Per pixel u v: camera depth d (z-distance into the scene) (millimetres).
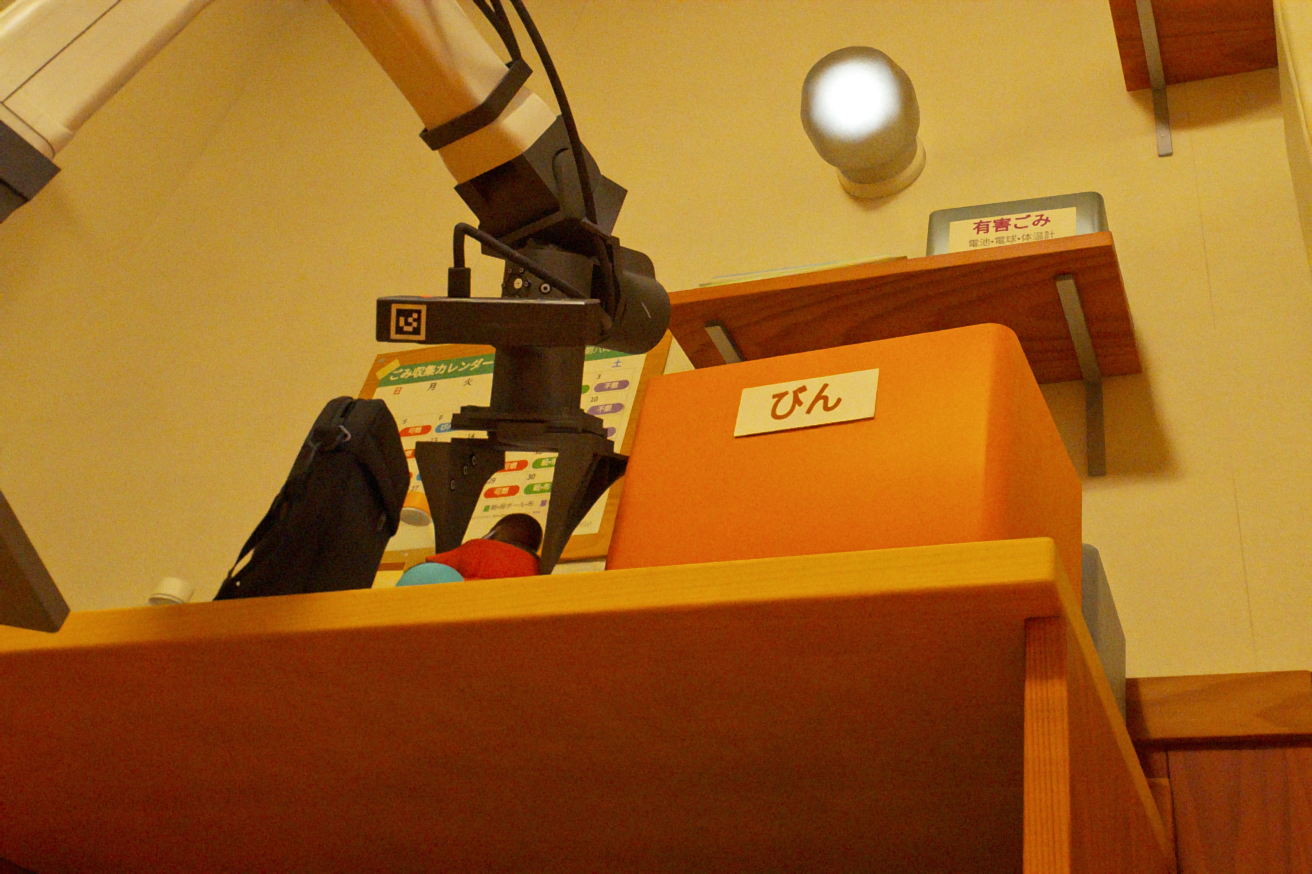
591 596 624
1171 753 941
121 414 1609
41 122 538
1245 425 1125
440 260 1639
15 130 526
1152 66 1435
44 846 1013
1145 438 1145
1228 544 1051
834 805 795
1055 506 766
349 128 1939
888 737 704
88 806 921
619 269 856
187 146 1995
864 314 1160
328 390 1523
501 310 708
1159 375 1188
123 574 1407
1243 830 891
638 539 713
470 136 798
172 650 690
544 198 813
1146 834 747
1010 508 662
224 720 765
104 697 752
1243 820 896
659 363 1382
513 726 736
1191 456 1119
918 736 699
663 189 1606
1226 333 1200
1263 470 1089
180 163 1977
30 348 1690
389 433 861
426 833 906
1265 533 1049
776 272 1201
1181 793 920
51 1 568
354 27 773
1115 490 1117
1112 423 1167
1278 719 926
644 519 721
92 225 1808
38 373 1696
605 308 825
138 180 1896
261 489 1437
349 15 769
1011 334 731
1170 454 1126
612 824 858
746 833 850
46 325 1717
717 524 701
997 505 653
